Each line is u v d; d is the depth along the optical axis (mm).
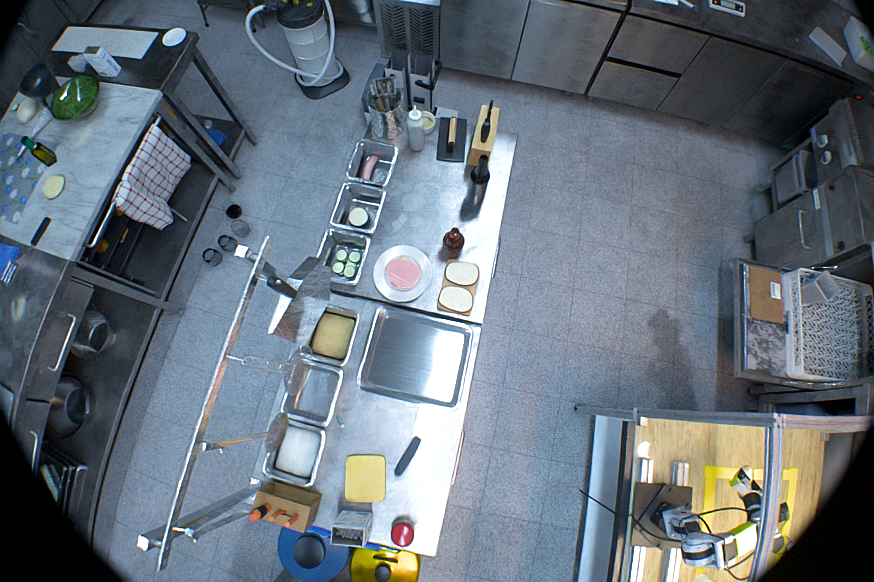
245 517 1844
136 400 2027
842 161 1708
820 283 1709
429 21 2352
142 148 1610
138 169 1603
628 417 1464
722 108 2398
